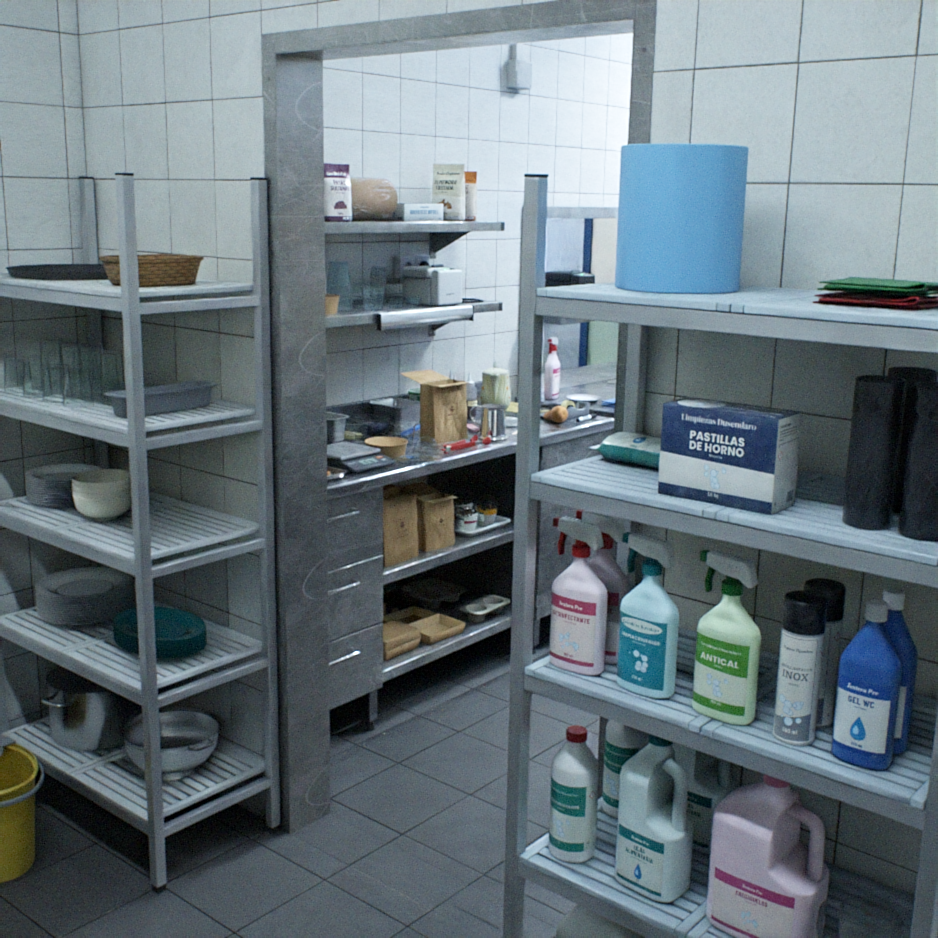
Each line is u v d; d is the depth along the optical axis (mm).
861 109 1903
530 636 2079
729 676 1844
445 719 3988
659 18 2111
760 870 1875
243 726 3316
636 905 2015
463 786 3535
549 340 5024
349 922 2862
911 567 1589
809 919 1866
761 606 2173
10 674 3443
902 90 1856
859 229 1938
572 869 2126
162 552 2834
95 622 3226
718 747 1840
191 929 2823
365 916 2887
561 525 2032
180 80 3023
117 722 3301
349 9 2599
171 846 3180
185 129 3043
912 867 2064
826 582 1839
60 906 2903
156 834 2922
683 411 1818
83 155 3354
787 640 1771
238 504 3160
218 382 3129
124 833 3240
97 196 3353
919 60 1832
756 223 2055
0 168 3170
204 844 3192
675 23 2092
